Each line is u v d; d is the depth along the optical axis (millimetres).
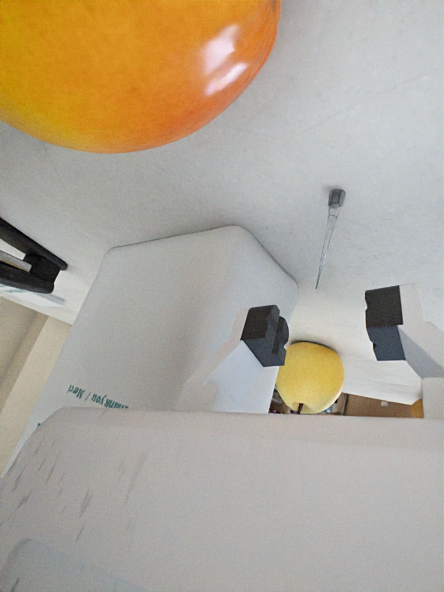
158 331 198
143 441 88
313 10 90
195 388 103
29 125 76
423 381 71
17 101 67
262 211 180
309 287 252
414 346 81
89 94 63
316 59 101
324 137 126
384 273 203
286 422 73
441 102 102
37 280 344
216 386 99
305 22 93
